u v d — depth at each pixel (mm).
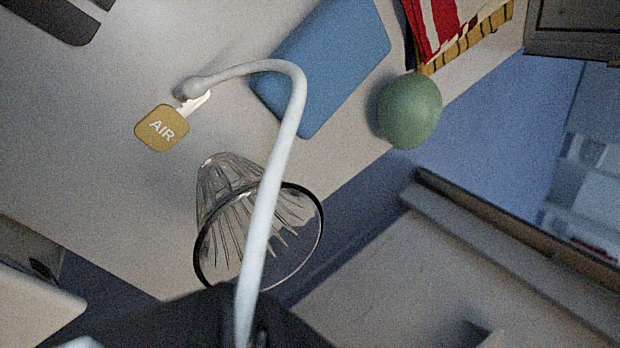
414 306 1557
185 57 177
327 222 1757
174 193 216
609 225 3608
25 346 221
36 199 171
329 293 1795
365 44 208
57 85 152
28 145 158
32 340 222
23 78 144
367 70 221
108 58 158
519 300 1397
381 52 219
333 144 276
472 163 2403
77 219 189
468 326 1400
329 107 218
